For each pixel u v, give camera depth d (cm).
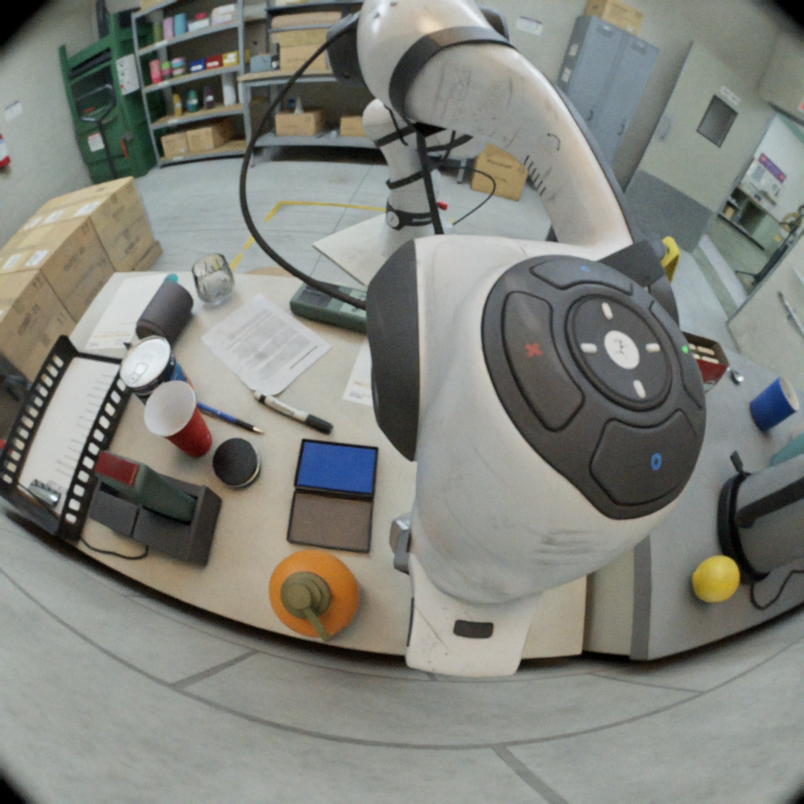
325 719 16.7
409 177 61.6
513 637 16.1
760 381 53.7
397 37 13.7
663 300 14.6
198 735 9.6
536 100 15.5
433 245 14.6
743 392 50.1
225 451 45.1
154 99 195.5
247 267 173.1
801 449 34.0
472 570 11.0
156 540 34.3
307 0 130.3
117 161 212.6
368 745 13.8
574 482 6.4
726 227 425.0
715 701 12.9
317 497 46.2
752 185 385.4
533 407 6.7
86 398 46.5
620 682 25.9
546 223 235.5
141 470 27.1
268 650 33.0
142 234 152.1
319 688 23.5
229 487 45.2
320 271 175.7
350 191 223.0
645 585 32.3
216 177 230.5
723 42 85.9
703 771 5.6
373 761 11.8
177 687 14.0
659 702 16.9
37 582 16.5
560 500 6.6
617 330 7.5
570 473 6.4
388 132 53.5
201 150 240.1
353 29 18.9
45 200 176.3
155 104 201.4
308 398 53.5
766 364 178.1
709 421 44.4
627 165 248.1
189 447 42.3
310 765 10.2
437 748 14.2
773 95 90.1
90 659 11.1
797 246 130.2
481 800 8.3
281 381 54.2
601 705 19.7
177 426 44.8
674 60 131.6
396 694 25.5
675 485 6.6
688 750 8.1
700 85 126.3
